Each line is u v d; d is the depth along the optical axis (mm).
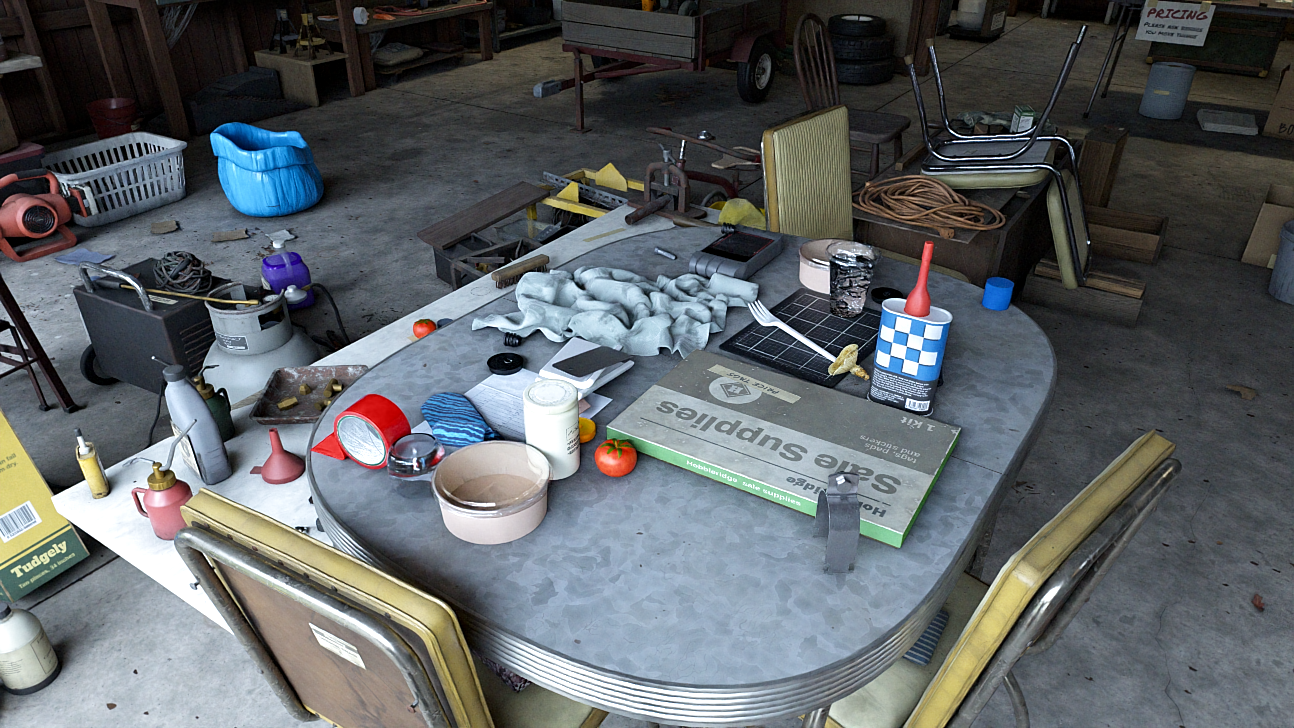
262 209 4014
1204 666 1915
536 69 6735
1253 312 3356
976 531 1147
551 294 1628
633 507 1178
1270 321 3294
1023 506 2369
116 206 4019
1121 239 3734
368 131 5299
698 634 991
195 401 1648
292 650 1143
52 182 3675
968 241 2774
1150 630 2001
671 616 1014
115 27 5229
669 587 1053
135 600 2054
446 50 6758
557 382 1215
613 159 4879
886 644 992
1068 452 2579
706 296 1676
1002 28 7899
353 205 4244
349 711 1180
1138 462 1110
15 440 1979
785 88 6289
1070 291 3302
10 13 4774
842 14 6478
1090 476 2483
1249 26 6588
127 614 2017
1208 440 2637
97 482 1651
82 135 5167
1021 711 1468
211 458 1674
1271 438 2648
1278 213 3607
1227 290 3518
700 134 3176
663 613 1018
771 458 1223
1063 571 952
